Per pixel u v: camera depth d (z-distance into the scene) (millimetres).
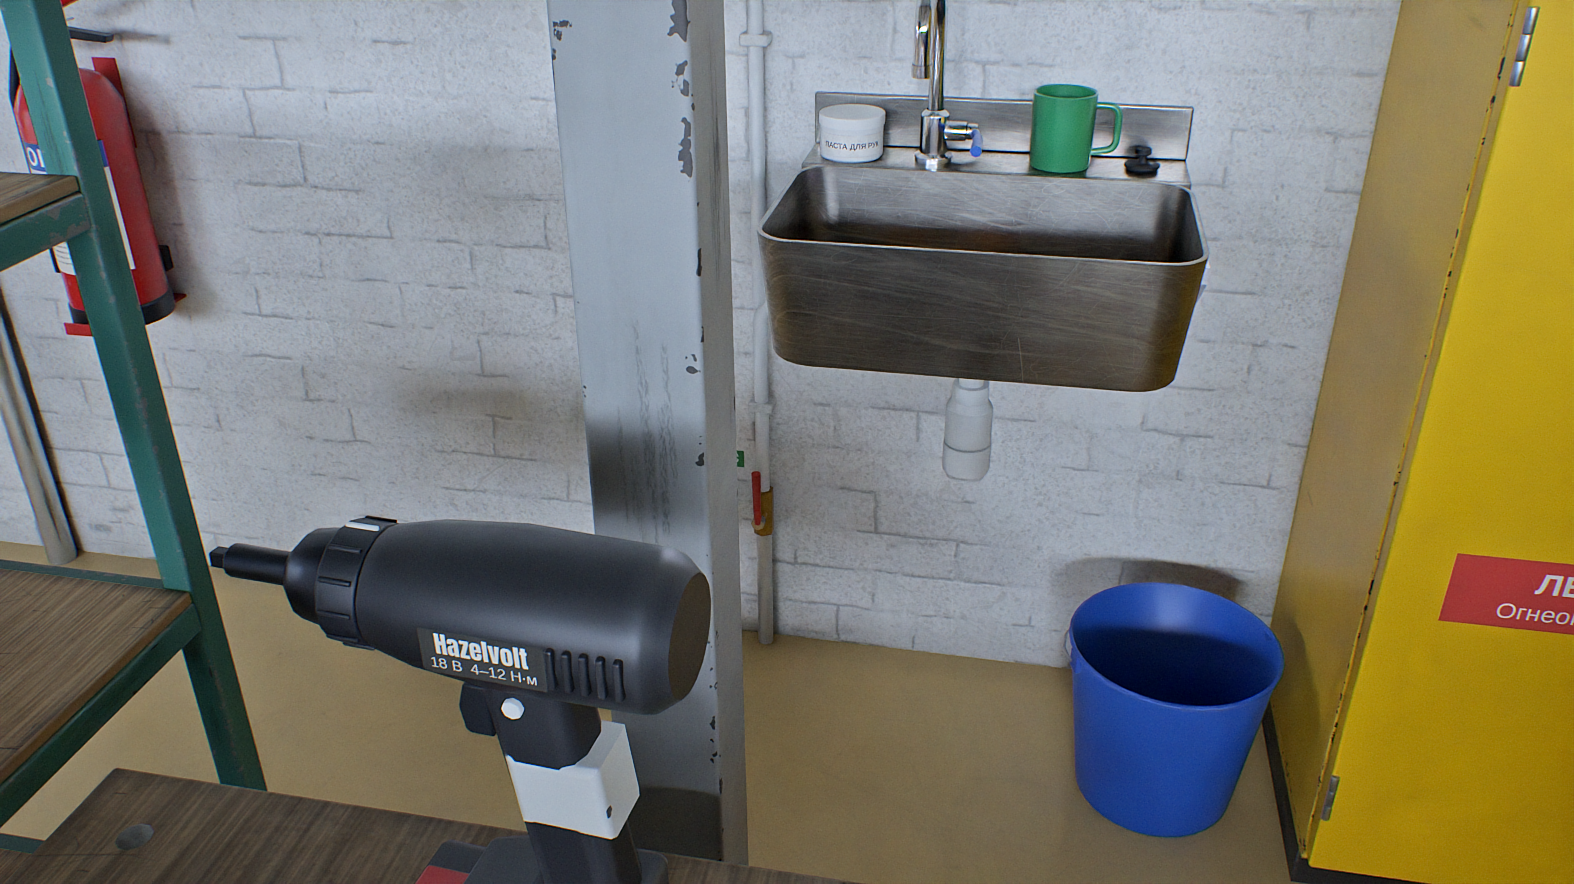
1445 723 1489
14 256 908
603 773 464
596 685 420
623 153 536
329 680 2101
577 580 421
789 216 1600
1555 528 1351
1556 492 1333
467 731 1988
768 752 1941
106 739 1976
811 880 621
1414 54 1473
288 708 2039
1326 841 1604
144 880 624
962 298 1410
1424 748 1511
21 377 2266
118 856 637
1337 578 1608
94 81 1862
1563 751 1474
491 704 459
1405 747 1515
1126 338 1396
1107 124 1683
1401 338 1424
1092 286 1371
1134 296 1367
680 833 716
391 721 2010
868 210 1690
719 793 697
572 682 421
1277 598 1956
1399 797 1550
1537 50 1146
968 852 1760
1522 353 1273
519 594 422
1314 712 1662
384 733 1985
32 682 1028
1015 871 1729
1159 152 1686
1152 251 1630
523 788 472
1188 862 1740
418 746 1958
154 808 667
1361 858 1605
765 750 1945
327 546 450
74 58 946
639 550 431
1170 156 1686
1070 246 1654
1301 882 1706
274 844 644
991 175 1640
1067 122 1605
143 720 2015
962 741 1959
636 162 536
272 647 2180
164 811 665
